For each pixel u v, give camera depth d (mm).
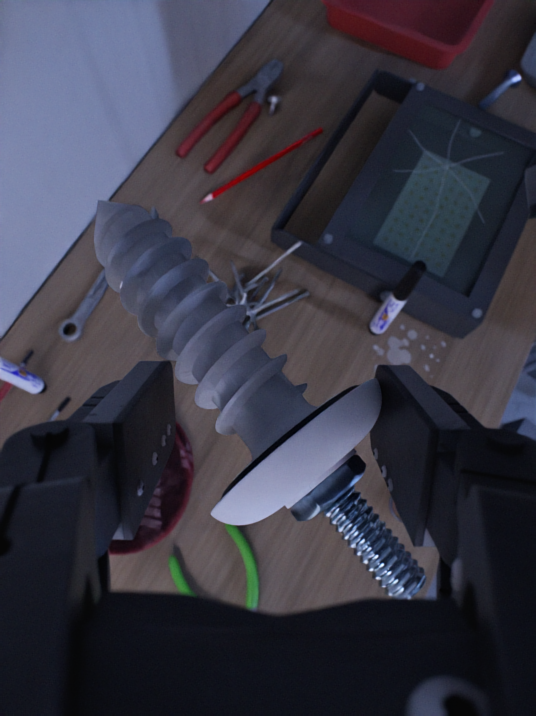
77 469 55
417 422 75
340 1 592
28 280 460
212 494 413
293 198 452
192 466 417
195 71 537
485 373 447
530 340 457
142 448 82
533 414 1169
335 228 435
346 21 564
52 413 436
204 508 410
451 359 451
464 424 71
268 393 96
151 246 105
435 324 446
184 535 403
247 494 81
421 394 83
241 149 528
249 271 480
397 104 548
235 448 426
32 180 399
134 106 472
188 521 406
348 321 463
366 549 90
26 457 57
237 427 99
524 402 1178
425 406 78
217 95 552
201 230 495
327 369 448
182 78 521
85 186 467
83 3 352
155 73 475
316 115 543
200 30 505
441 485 68
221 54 568
